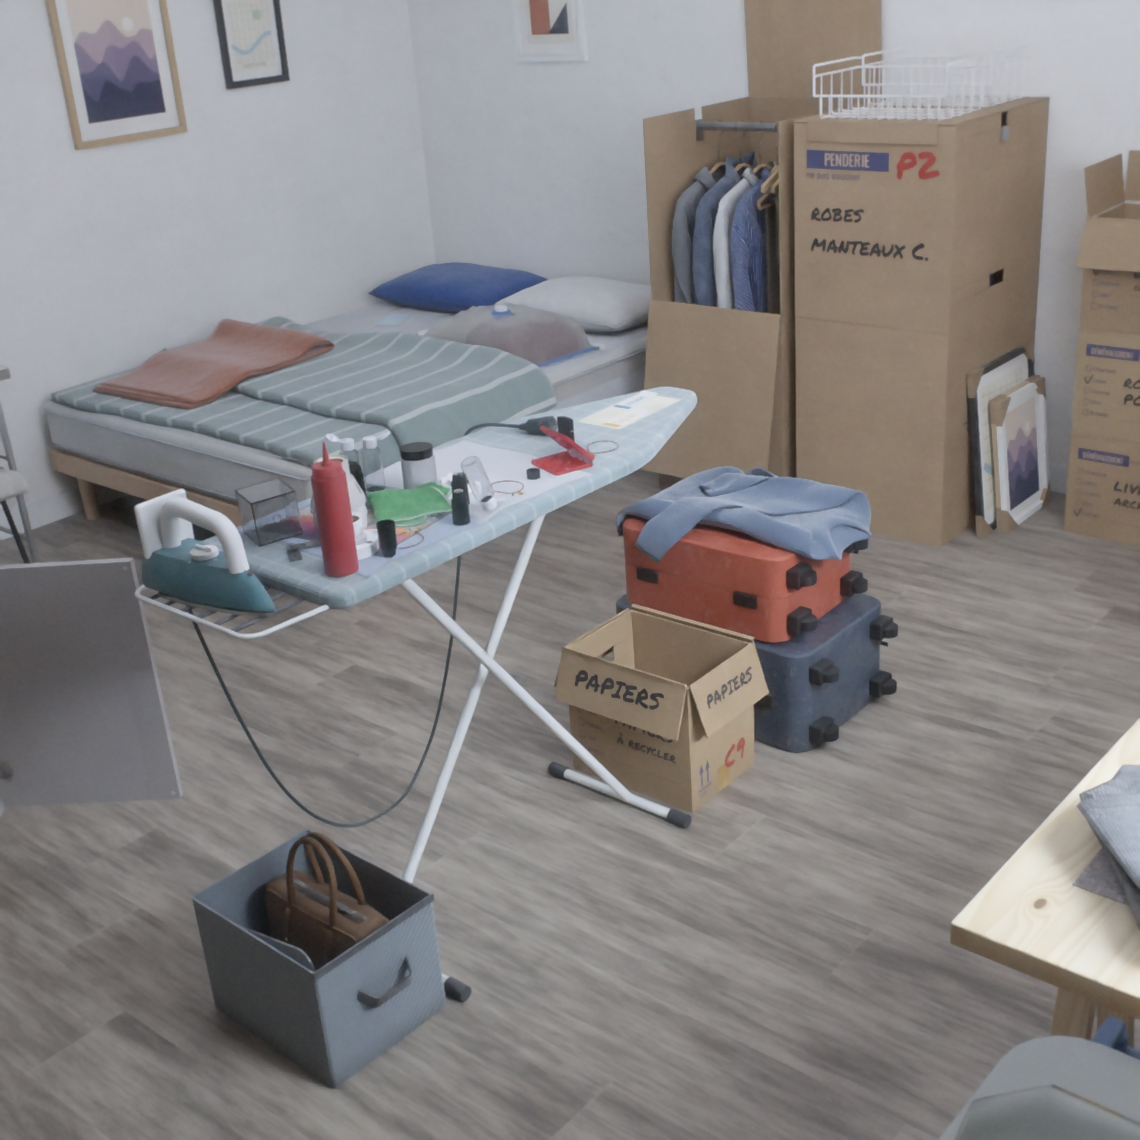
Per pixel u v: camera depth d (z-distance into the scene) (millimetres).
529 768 3246
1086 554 4109
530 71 5372
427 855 2959
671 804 3067
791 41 4598
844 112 4100
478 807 3112
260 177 5309
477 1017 2498
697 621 3279
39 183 4666
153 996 2609
